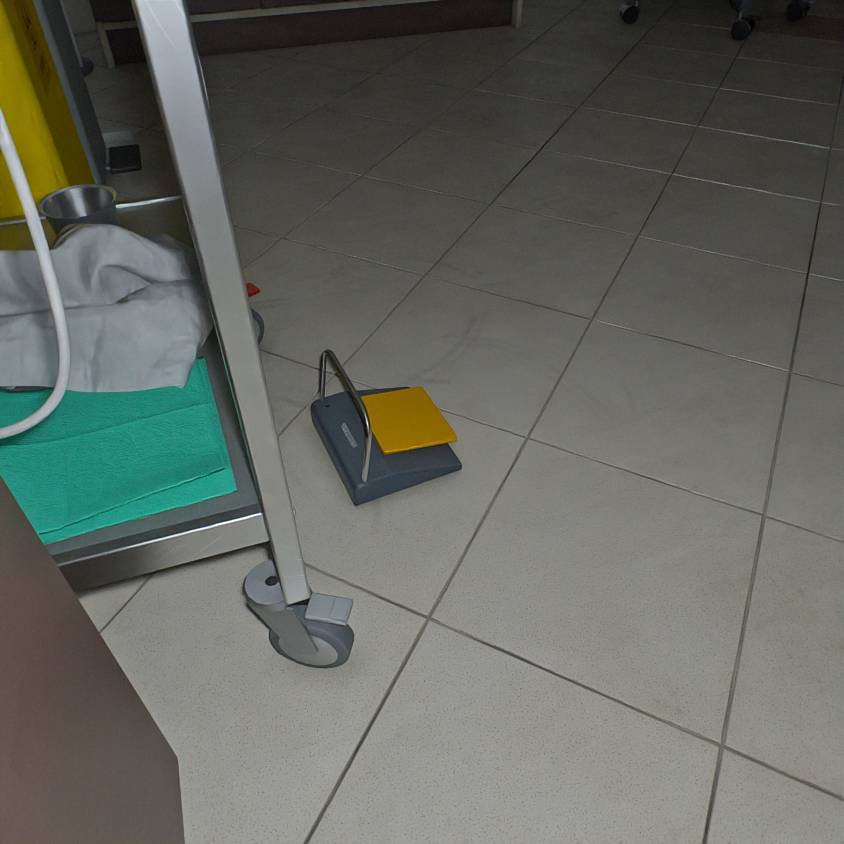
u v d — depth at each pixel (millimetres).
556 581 772
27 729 284
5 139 297
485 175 1514
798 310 1147
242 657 708
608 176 1510
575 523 830
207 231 362
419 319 1130
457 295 1179
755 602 753
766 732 653
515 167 1543
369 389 961
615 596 758
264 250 1287
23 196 313
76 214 832
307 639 648
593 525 828
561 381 1018
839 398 991
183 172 339
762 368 1039
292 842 587
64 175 1011
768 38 2239
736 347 1076
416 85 1925
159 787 470
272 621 638
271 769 630
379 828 595
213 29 2077
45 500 522
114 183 1488
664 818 600
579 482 877
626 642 719
